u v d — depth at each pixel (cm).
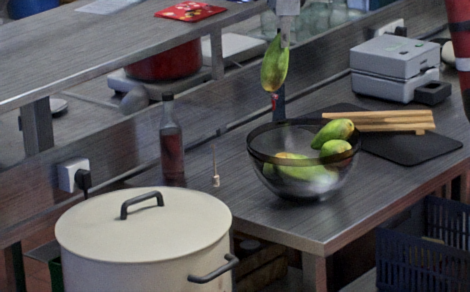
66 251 289.7
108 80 410.4
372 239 462.6
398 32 423.5
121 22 333.7
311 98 399.0
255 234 322.6
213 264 289.6
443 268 411.3
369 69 392.2
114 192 310.2
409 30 438.4
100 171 341.1
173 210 297.2
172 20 333.1
